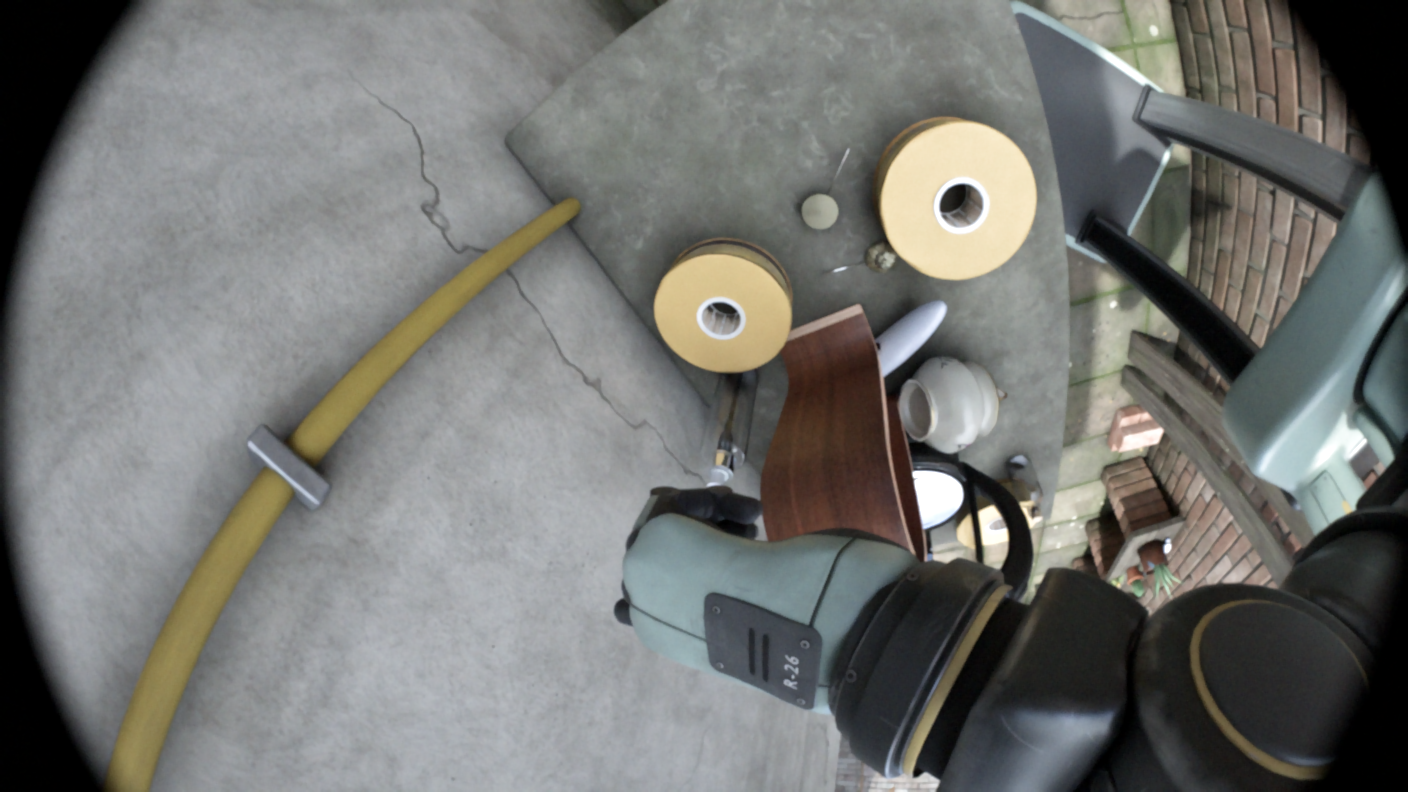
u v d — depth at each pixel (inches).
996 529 22.13
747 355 16.44
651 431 17.04
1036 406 16.83
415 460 8.49
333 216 7.22
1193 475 38.72
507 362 11.64
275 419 5.71
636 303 17.58
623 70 10.57
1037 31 17.04
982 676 2.57
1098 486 63.76
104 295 2.25
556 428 12.75
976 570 3.39
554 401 12.95
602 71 10.64
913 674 2.78
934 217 10.91
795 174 12.42
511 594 9.74
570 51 18.48
